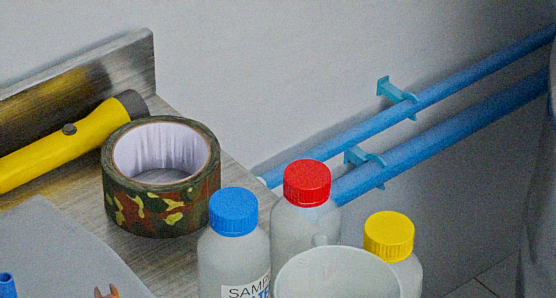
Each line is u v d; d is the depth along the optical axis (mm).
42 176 1372
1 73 1376
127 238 1307
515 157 2125
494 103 1880
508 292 2219
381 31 1738
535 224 1714
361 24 1704
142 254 1291
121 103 1386
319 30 1659
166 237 1306
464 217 2122
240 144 1678
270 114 1684
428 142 1820
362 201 1917
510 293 2218
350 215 1916
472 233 2165
